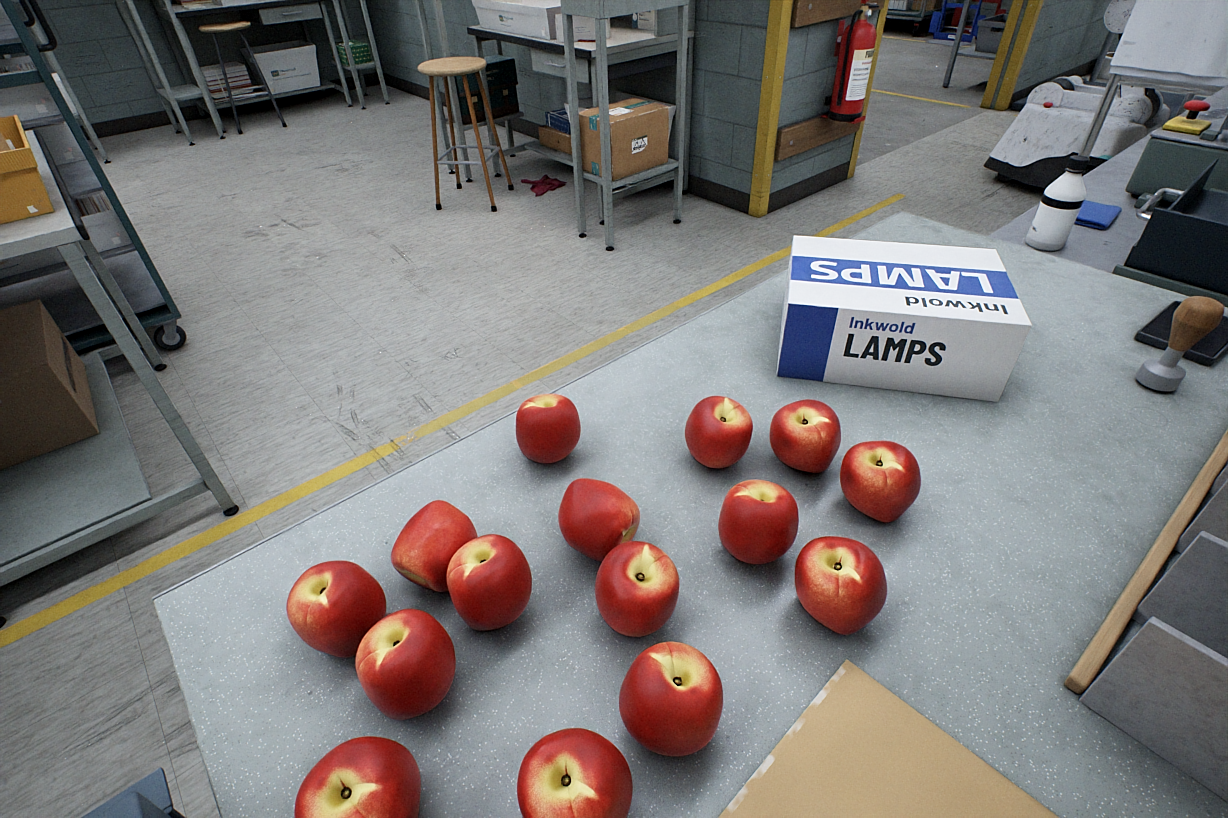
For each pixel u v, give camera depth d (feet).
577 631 1.634
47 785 3.851
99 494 5.138
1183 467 2.005
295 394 6.872
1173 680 1.259
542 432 1.971
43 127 6.838
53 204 4.245
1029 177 10.246
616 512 1.686
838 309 2.216
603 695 1.501
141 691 4.297
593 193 11.208
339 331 7.863
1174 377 2.245
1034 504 1.909
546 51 9.301
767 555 1.666
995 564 1.747
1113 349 2.515
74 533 4.853
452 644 1.488
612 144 8.541
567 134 11.376
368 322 8.008
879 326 2.215
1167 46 7.172
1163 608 1.533
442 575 1.634
